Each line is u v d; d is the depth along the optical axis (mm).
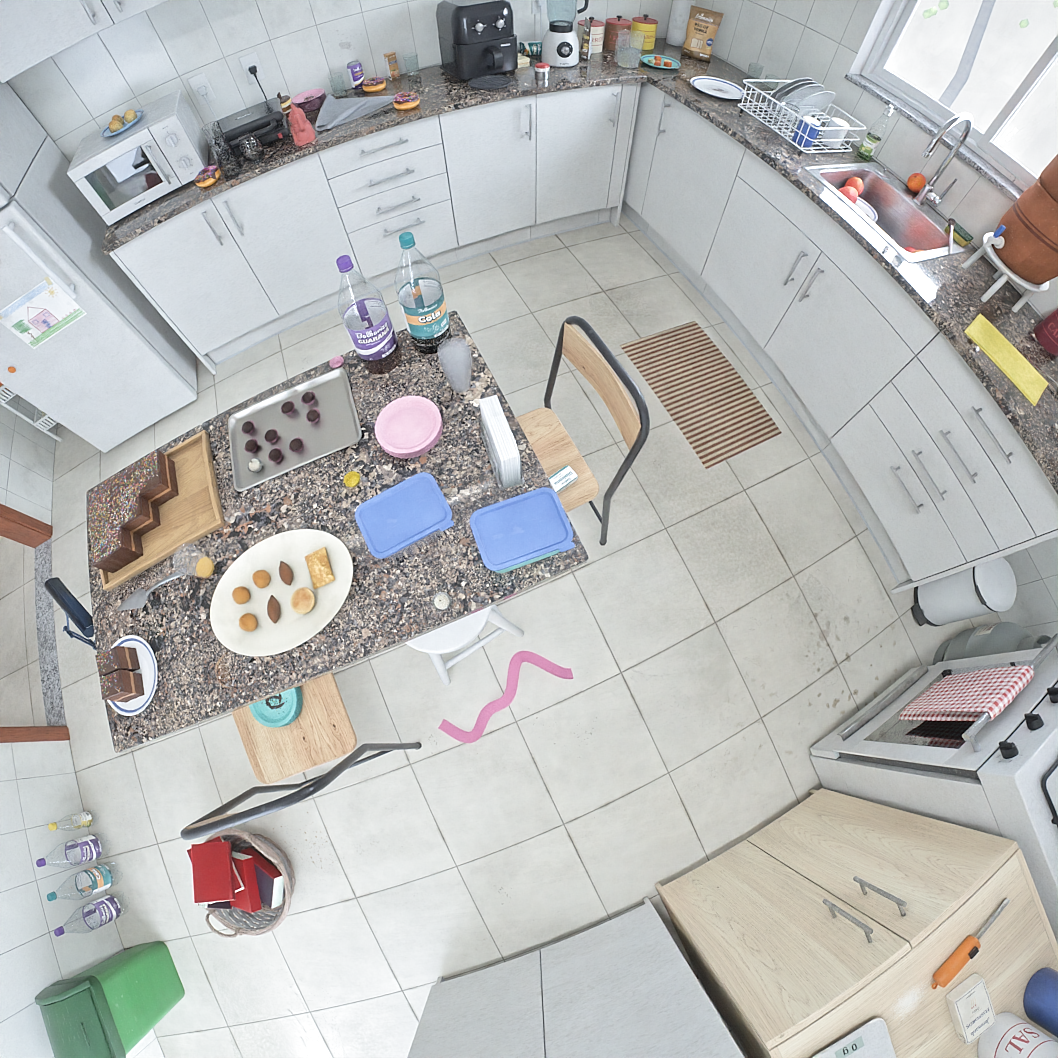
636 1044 656
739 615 1611
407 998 1194
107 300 1349
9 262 991
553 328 2064
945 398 1083
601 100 1561
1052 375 899
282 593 926
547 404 1409
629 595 1656
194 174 1284
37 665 1618
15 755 1216
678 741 1479
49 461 1960
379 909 1314
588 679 1567
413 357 1115
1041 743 613
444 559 944
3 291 1048
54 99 998
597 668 1578
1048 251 753
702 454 1821
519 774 1470
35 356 1310
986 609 1236
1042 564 1262
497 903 1318
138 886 1309
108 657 810
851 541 1679
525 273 2199
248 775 1477
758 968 696
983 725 749
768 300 1649
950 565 1263
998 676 837
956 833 709
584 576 1685
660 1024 687
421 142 1508
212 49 1142
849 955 598
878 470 1469
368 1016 1166
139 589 942
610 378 1046
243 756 1501
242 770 1483
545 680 1572
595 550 1715
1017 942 505
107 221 1244
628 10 1524
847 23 1031
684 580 1664
